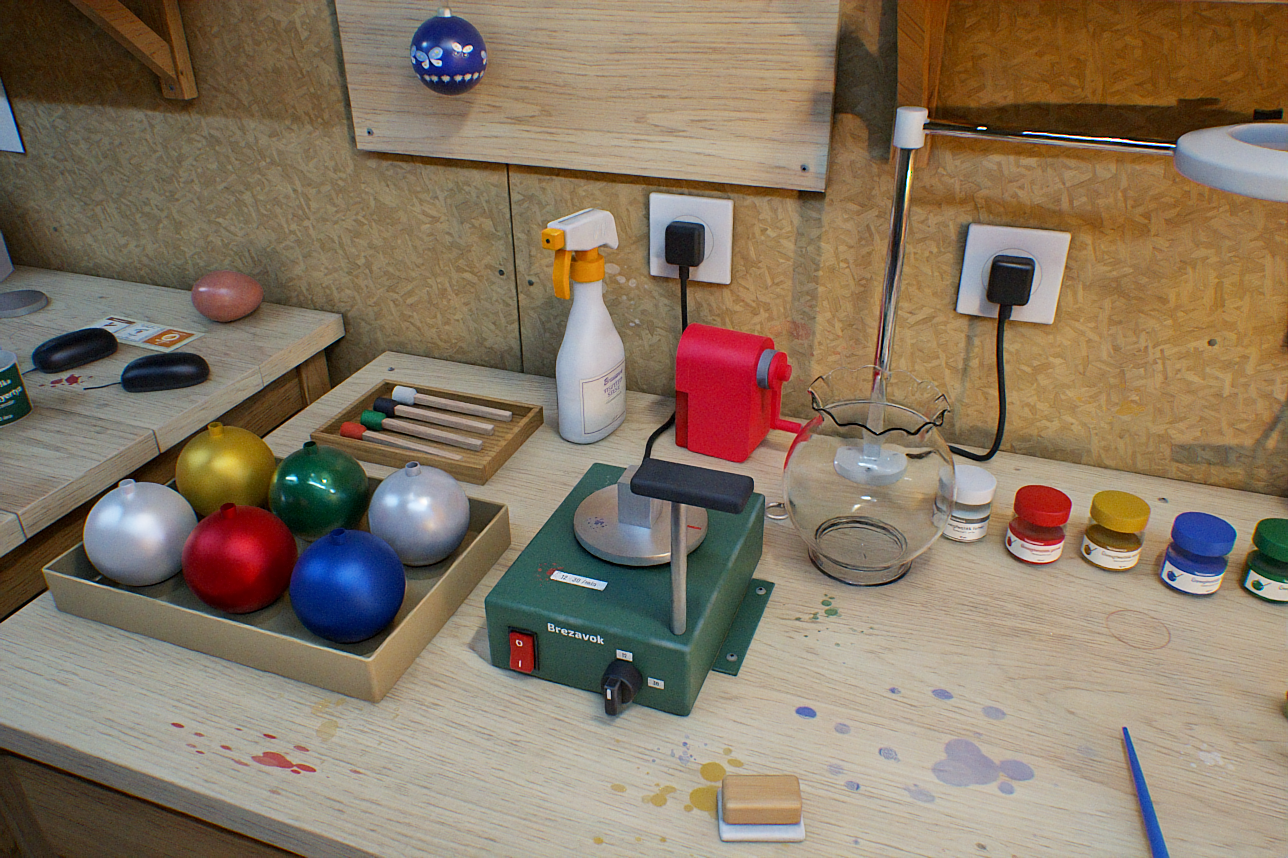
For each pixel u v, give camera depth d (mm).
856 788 612
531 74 944
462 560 759
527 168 1008
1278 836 580
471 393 1040
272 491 792
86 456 895
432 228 1082
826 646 725
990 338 920
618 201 989
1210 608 758
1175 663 706
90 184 1231
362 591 678
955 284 909
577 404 958
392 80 1000
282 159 1110
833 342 978
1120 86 789
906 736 649
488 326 1117
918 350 951
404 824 593
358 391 1090
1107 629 738
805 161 891
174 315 1180
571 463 953
